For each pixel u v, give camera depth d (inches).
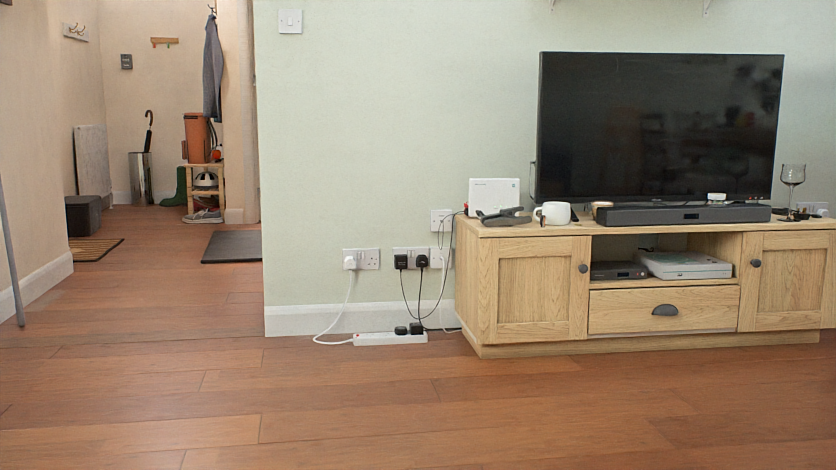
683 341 103.90
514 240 95.03
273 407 83.14
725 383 91.14
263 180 104.99
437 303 108.79
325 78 103.80
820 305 104.54
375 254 109.28
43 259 135.59
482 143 109.21
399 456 71.59
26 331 111.12
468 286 101.44
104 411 82.04
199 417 80.50
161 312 121.40
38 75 135.54
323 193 106.73
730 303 101.82
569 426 78.48
